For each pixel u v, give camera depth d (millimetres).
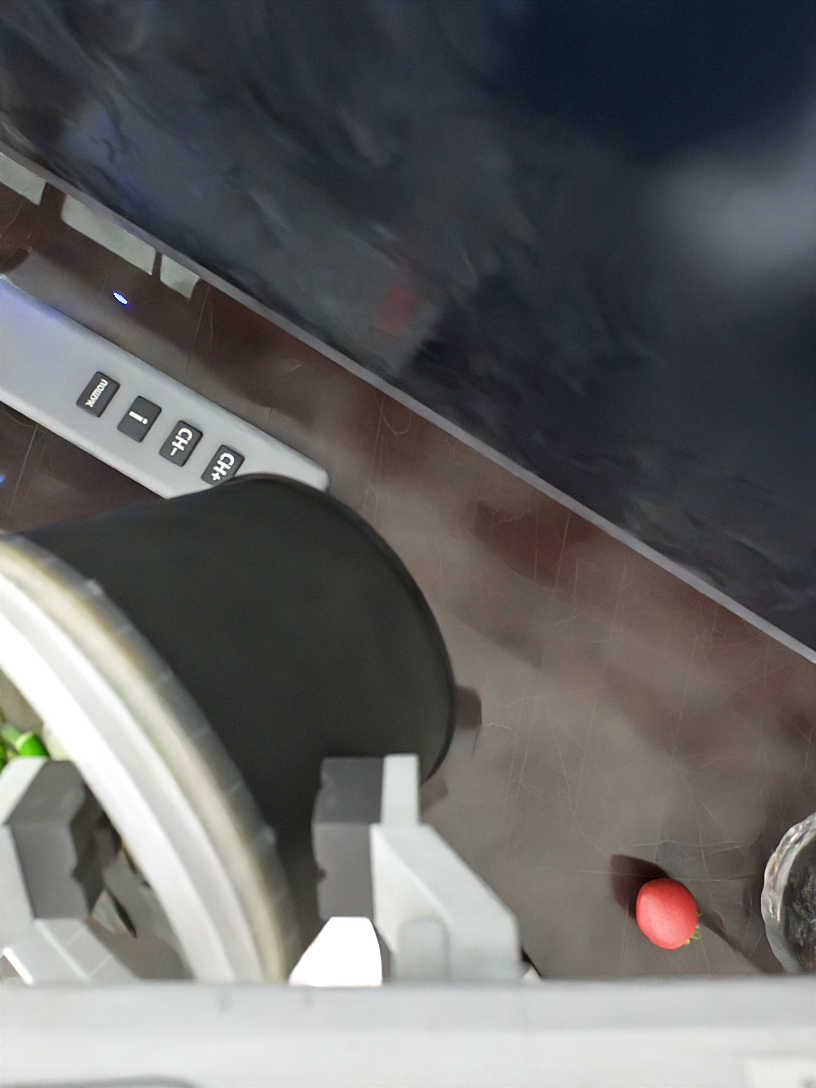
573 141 104
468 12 95
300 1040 70
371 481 327
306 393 331
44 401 307
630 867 312
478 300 162
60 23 157
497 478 330
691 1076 66
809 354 116
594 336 148
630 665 322
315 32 115
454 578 324
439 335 191
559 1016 72
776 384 128
